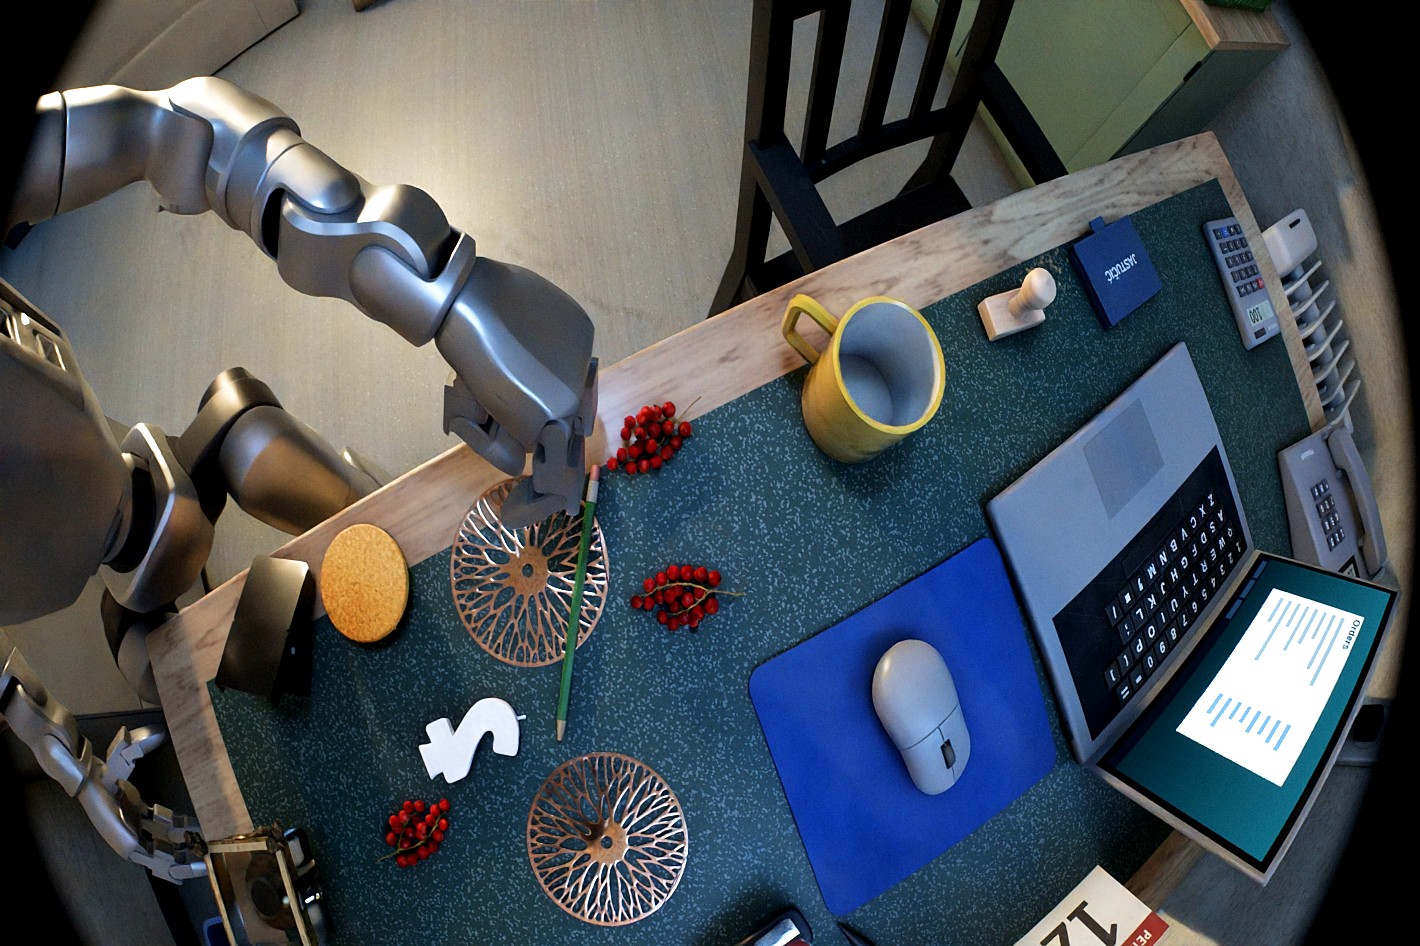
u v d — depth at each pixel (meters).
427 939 0.429
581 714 0.469
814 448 0.511
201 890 1.031
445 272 0.317
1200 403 0.543
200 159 0.291
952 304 0.542
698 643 0.483
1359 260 0.763
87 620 0.656
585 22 1.405
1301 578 0.441
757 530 0.499
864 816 0.470
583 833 0.454
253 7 1.223
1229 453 0.557
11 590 0.254
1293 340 0.602
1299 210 0.832
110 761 0.399
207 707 0.436
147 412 1.176
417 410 1.239
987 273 0.551
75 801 0.794
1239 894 0.400
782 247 1.352
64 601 0.328
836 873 0.462
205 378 1.203
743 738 0.476
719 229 1.345
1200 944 0.391
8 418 0.214
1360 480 0.497
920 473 0.516
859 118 1.424
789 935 0.447
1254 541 0.546
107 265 1.212
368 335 1.251
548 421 0.352
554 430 0.352
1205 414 0.542
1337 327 0.807
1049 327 0.549
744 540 0.497
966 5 1.238
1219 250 0.584
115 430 0.856
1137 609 0.501
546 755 0.462
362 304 0.318
